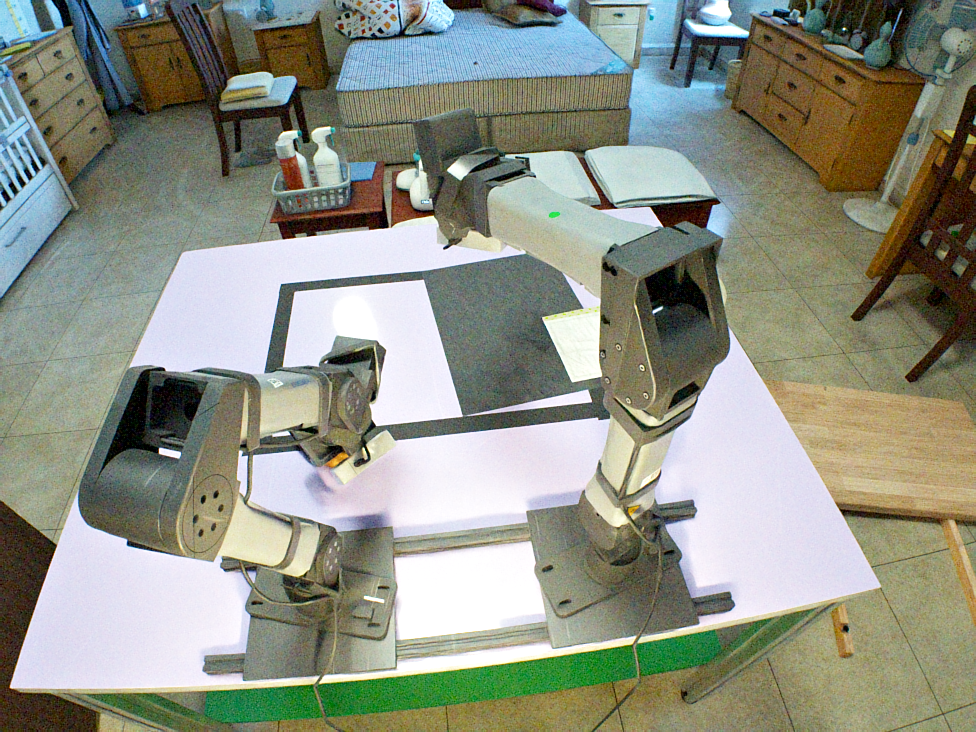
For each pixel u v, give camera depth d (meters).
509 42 3.499
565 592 0.649
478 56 3.298
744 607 0.657
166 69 4.102
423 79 3.013
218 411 0.346
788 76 3.181
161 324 1.086
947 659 1.258
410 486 0.803
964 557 1.412
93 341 2.274
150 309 2.414
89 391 2.061
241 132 3.849
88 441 1.884
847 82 2.686
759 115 3.574
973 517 1.471
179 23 2.656
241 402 0.371
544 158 2.200
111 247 2.819
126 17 4.086
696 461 0.815
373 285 1.146
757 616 0.654
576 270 0.432
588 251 0.406
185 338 1.052
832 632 1.345
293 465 0.835
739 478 0.790
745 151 3.365
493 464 0.826
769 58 3.340
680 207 2.070
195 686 0.612
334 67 4.646
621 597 0.651
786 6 3.555
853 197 2.949
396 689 1.105
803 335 2.151
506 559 0.719
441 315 1.070
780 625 0.819
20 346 2.274
